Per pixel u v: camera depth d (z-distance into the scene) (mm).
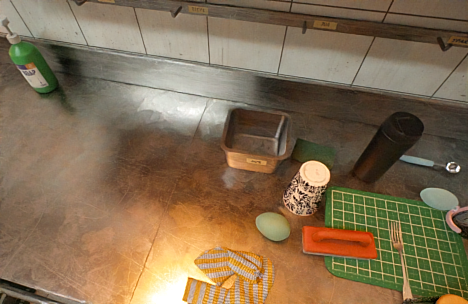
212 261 591
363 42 642
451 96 697
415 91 710
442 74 656
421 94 713
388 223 641
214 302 547
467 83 659
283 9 626
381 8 575
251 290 563
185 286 559
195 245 623
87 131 821
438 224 638
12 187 717
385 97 728
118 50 851
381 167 641
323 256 605
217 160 754
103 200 691
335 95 763
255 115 735
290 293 564
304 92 781
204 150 774
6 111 874
